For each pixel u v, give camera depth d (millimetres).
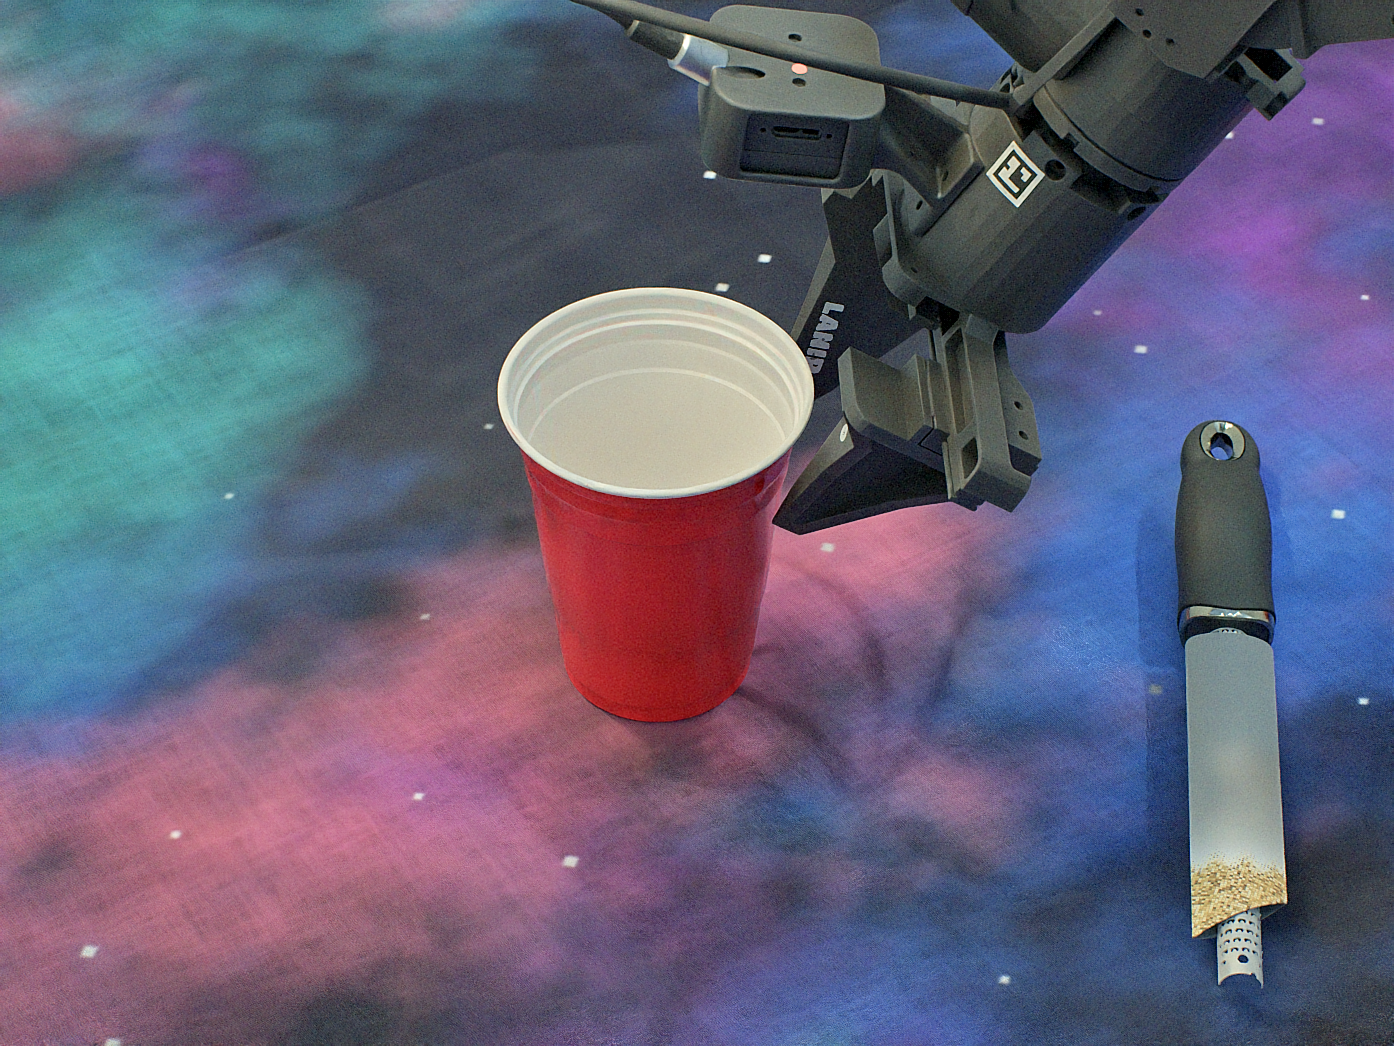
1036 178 799
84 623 972
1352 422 1049
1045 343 1080
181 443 1037
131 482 1022
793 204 1139
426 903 888
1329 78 1203
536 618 975
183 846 903
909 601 982
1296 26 726
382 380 1062
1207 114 781
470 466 1029
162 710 944
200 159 1158
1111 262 1115
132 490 1019
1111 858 902
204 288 1100
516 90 1193
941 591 986
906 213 832
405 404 1053
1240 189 1148
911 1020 857
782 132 790
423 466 1029
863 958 874
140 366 1067
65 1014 857
